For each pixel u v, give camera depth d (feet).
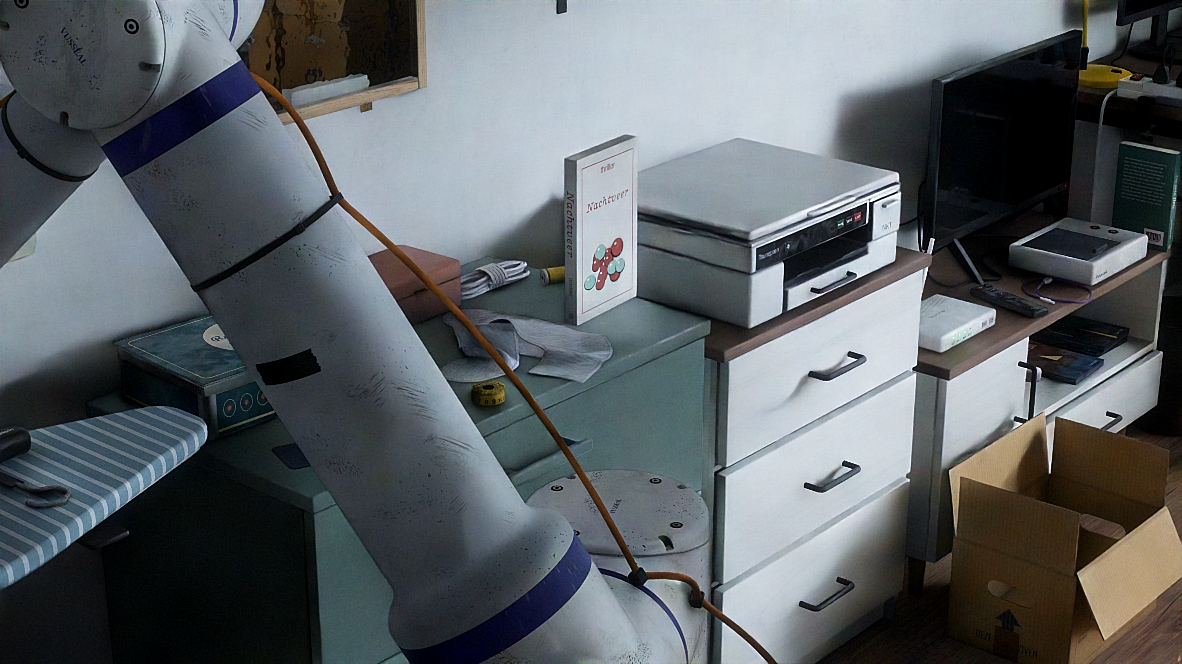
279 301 4.646
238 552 8.018
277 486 7.704
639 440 9.147
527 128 10.241
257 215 4.611
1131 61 14.816
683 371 9.286
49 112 4.529
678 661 5.202
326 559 7.748
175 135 4.553
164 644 8.563
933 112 12.406
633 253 9.508
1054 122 13.588
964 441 11.906
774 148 11.259
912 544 12.046
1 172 5.238
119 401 8.427
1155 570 11.649
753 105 11.715
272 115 4.713
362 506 4.799
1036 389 13.109
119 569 8.631
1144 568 11.578
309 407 4.723
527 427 8.504
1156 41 15.053
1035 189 13.603
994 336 12.009
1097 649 11.593
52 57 4.480
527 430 8.508
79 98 4.502
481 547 4.813
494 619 4.769
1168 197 13.307
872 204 10.789
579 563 4.923
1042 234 13.262
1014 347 12.120
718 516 10.247
